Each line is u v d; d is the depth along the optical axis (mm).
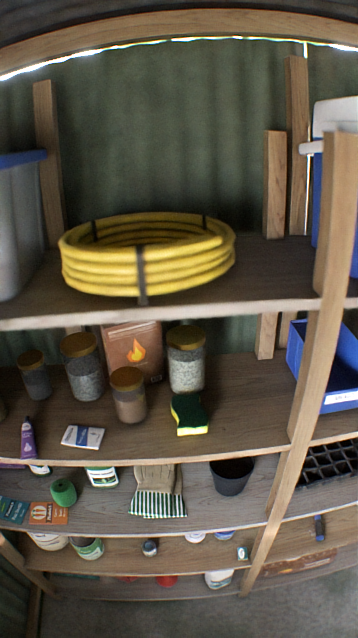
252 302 521
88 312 512
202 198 838
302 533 1161
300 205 809
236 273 620
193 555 1123
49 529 856
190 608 1285
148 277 505
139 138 749
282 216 769
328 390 829
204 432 739
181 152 777
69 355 766
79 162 764
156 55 652
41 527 859
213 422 769
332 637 1027
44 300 557
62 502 911
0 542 923
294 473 752
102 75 660
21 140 716
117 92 691
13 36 506
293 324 897
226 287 569
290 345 906
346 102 479
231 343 1055
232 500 954
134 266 497
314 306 531
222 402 825
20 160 497
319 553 1266
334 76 671
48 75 640
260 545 963
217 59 666
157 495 957
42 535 1045
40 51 569
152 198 831
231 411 797
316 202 699
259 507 923
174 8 553
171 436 737
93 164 781
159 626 1195
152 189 821
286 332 993
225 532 1144
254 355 986
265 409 795
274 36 604
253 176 825
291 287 563
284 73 681
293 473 752
